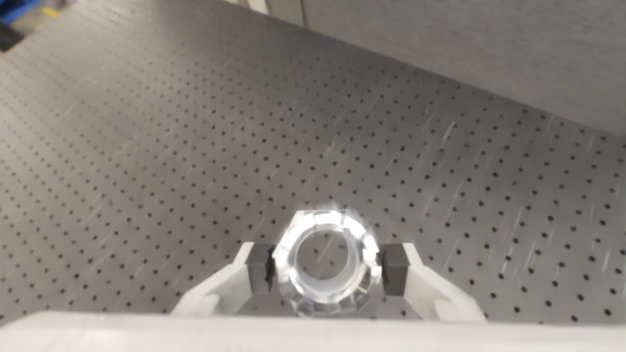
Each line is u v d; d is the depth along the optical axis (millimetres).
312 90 435
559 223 300
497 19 384
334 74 443
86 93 510
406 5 445
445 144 361
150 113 463
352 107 409
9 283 360
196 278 329
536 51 390
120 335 67
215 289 91
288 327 68
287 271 107
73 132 469
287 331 66
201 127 433
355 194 348
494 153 346
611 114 402
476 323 68
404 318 281
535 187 320
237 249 337
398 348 61
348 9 519
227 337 65
